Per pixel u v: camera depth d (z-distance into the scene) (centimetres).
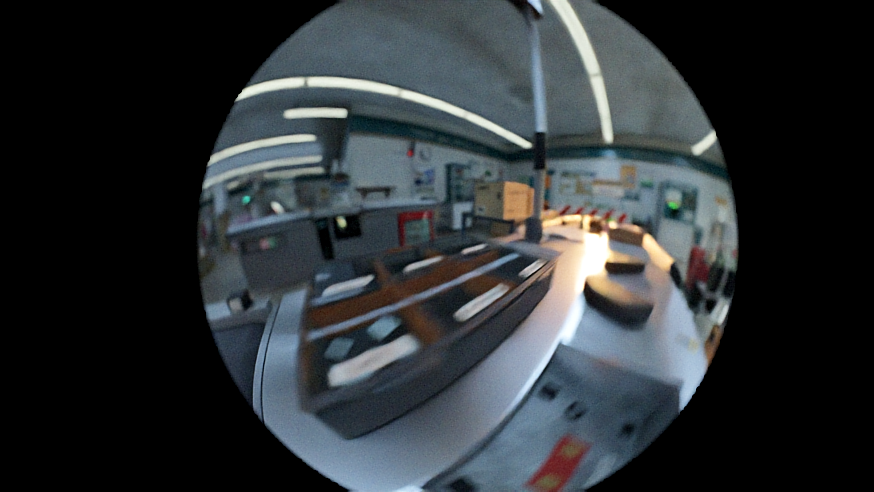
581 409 12.7
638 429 6.1
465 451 6.5
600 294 20.9
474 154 499.0
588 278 25.2
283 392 6.4
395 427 7.8
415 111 327.4
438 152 411.3
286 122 202.3
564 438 9.8
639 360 10.6
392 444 6.4
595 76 126.3
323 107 216.6
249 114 93.1
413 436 7.3
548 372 18.7
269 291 130.6
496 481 6.3
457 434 7.8
